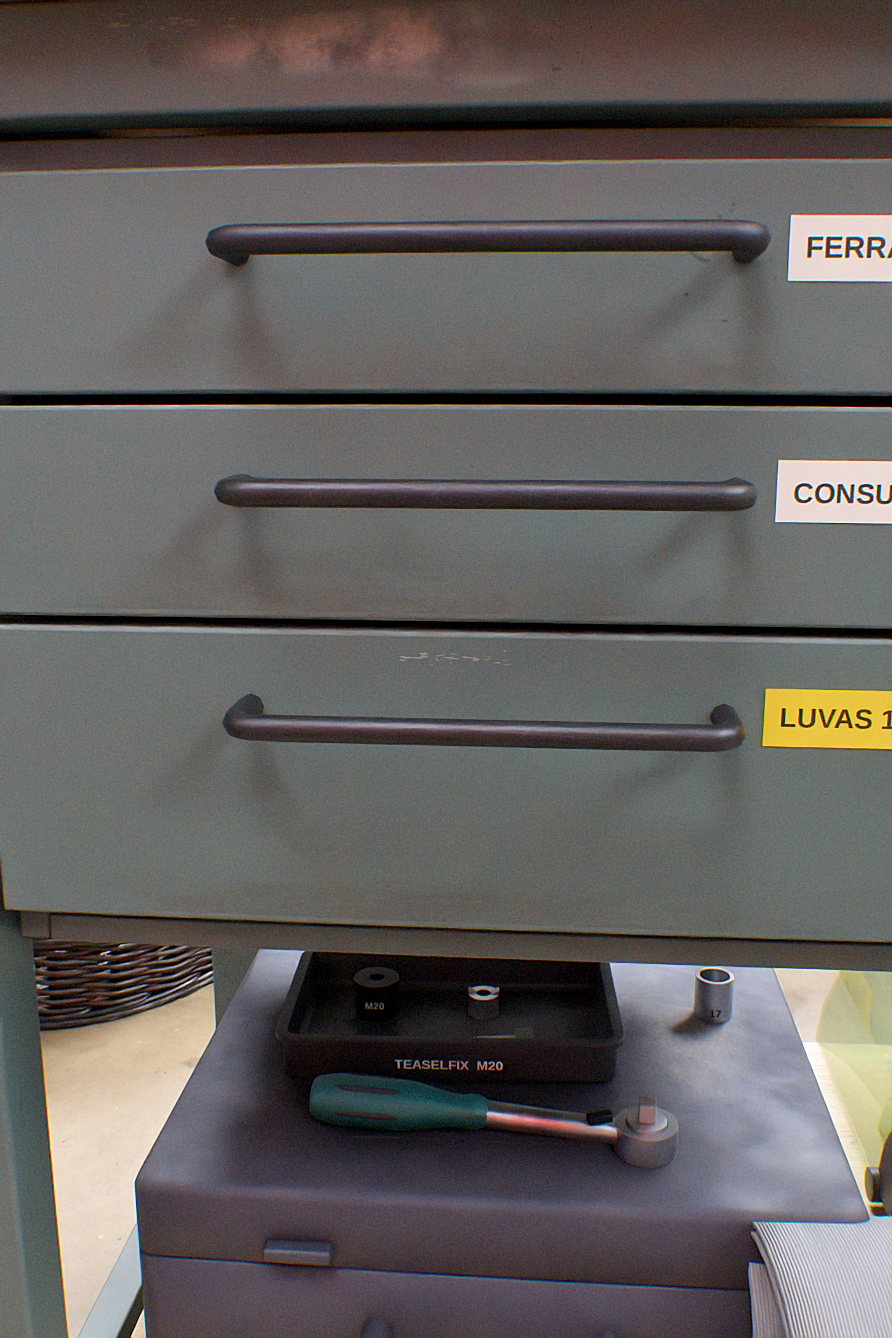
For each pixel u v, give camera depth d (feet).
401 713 1.522
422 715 1.521
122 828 1.587
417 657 1.503
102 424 1.477
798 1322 1.749
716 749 1.380
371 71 1.363
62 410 1.477
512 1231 1.995
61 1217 3.315
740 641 1.469
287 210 1.406
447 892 1.568
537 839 1.542
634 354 1.408
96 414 1.475
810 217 1.359
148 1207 2.044
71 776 1.578
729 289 1.384
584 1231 1.984
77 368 1.465
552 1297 2.016
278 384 1.449
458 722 1.403
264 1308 2.068
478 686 1.507
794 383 1.399
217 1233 2.043
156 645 1.530
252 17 1.361
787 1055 2.450
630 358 1.409
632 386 1.415
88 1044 4.240
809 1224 1.941
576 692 1.498
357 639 1.507
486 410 1.435
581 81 1.347
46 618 1.660
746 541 1.442
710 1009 2.578
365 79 1.365
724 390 1.408
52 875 1.610
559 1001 2.652
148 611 1.522
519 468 1.446
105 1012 4.386
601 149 1.415
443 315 1.416
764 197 1.359
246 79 1.375
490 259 1.399
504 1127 2.149
